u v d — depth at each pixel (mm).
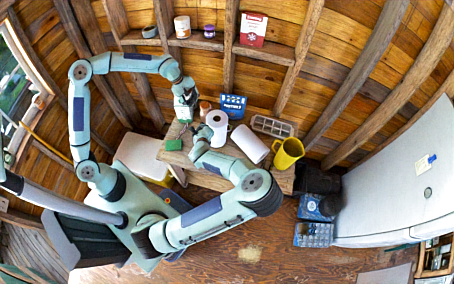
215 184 1667
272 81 1185
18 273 539
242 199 388
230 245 1524
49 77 762
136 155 1541
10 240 1004
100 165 689
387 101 865
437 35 263
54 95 864
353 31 653
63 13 663
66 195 1240
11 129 1347
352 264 1322
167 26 873
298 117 1417
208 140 804
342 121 1268
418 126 663
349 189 1437
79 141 534
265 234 1576
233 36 850
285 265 1408
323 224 1418
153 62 605
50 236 332
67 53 939
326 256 1417
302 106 1295
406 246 992
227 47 887
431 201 435
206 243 1529
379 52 565
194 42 906
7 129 1289
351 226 1203
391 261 1213
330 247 1463
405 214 633
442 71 407
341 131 1374
